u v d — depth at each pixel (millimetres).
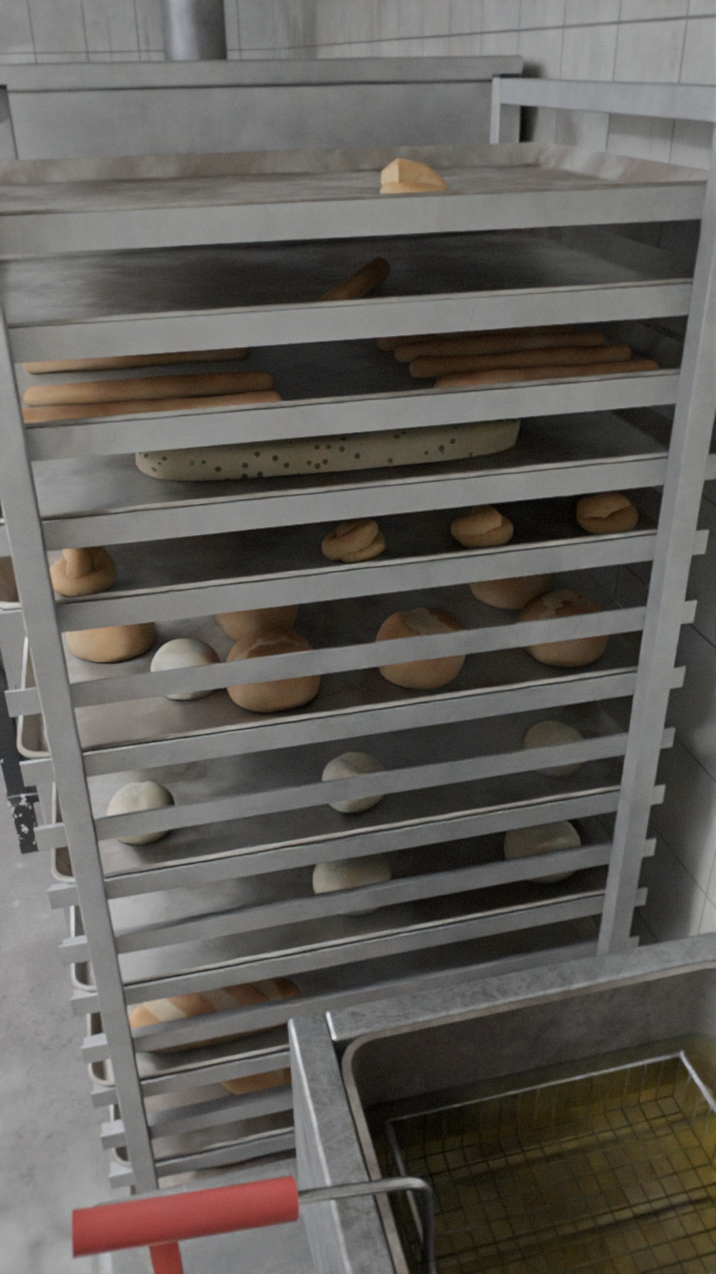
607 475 919
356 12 2163
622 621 1002
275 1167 929
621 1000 784
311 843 1060
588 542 952
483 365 957
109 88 1235
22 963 2303
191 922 1058
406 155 1180
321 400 831
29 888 2513
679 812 1244
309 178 1110
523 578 1183
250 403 852
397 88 1308
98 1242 558
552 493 915
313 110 1298
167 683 914
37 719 1012
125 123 1255
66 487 942
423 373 950
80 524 825
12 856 2615
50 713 872
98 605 863
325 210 755
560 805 1101
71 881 1004
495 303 819
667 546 945
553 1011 771
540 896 1219
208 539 1022
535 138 1394
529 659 1106
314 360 1030
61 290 975
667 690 1025
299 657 934
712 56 987
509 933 1372
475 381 891
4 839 2673
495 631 972
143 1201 577
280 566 965
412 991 1187
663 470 931
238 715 1019
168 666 1032
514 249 1144
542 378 909
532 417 1105
